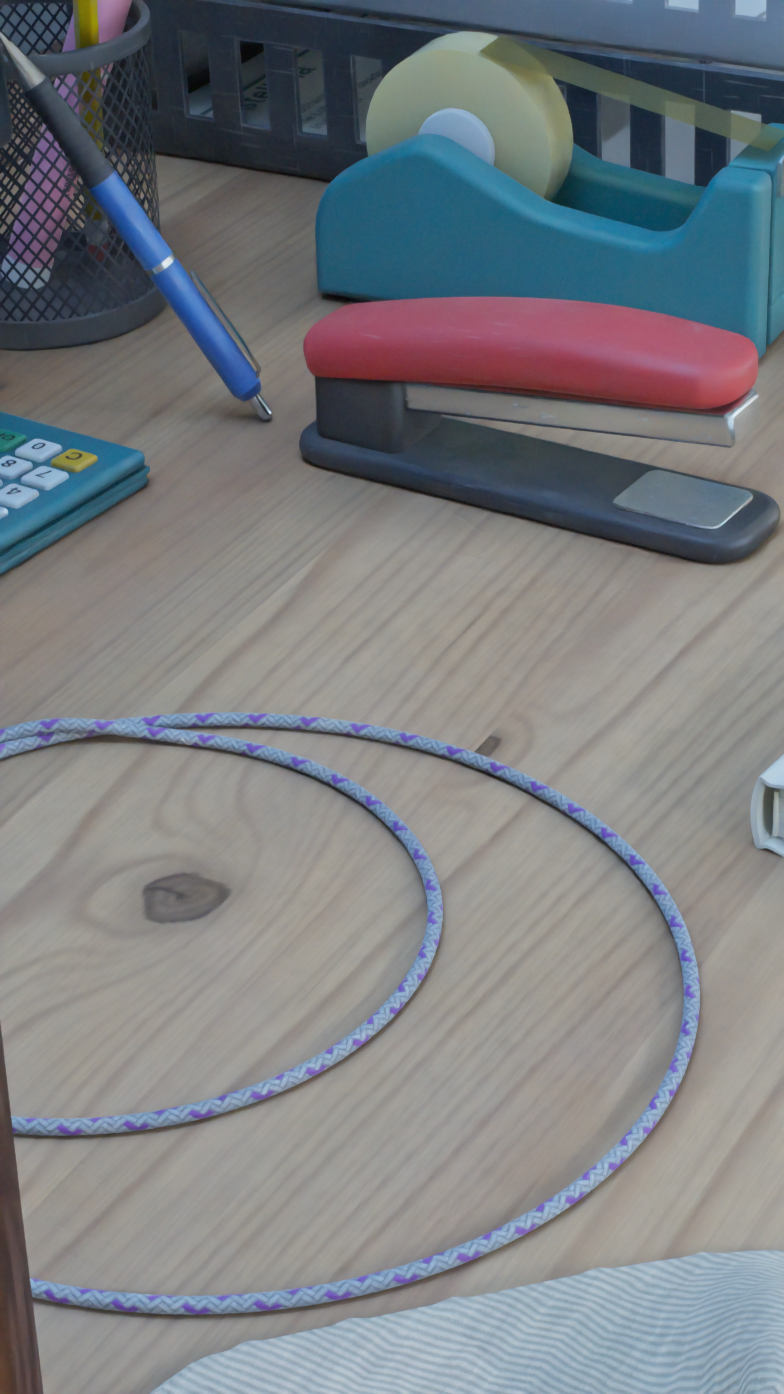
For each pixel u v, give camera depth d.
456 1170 0.626
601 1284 0.590
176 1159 0.632
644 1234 0.607
